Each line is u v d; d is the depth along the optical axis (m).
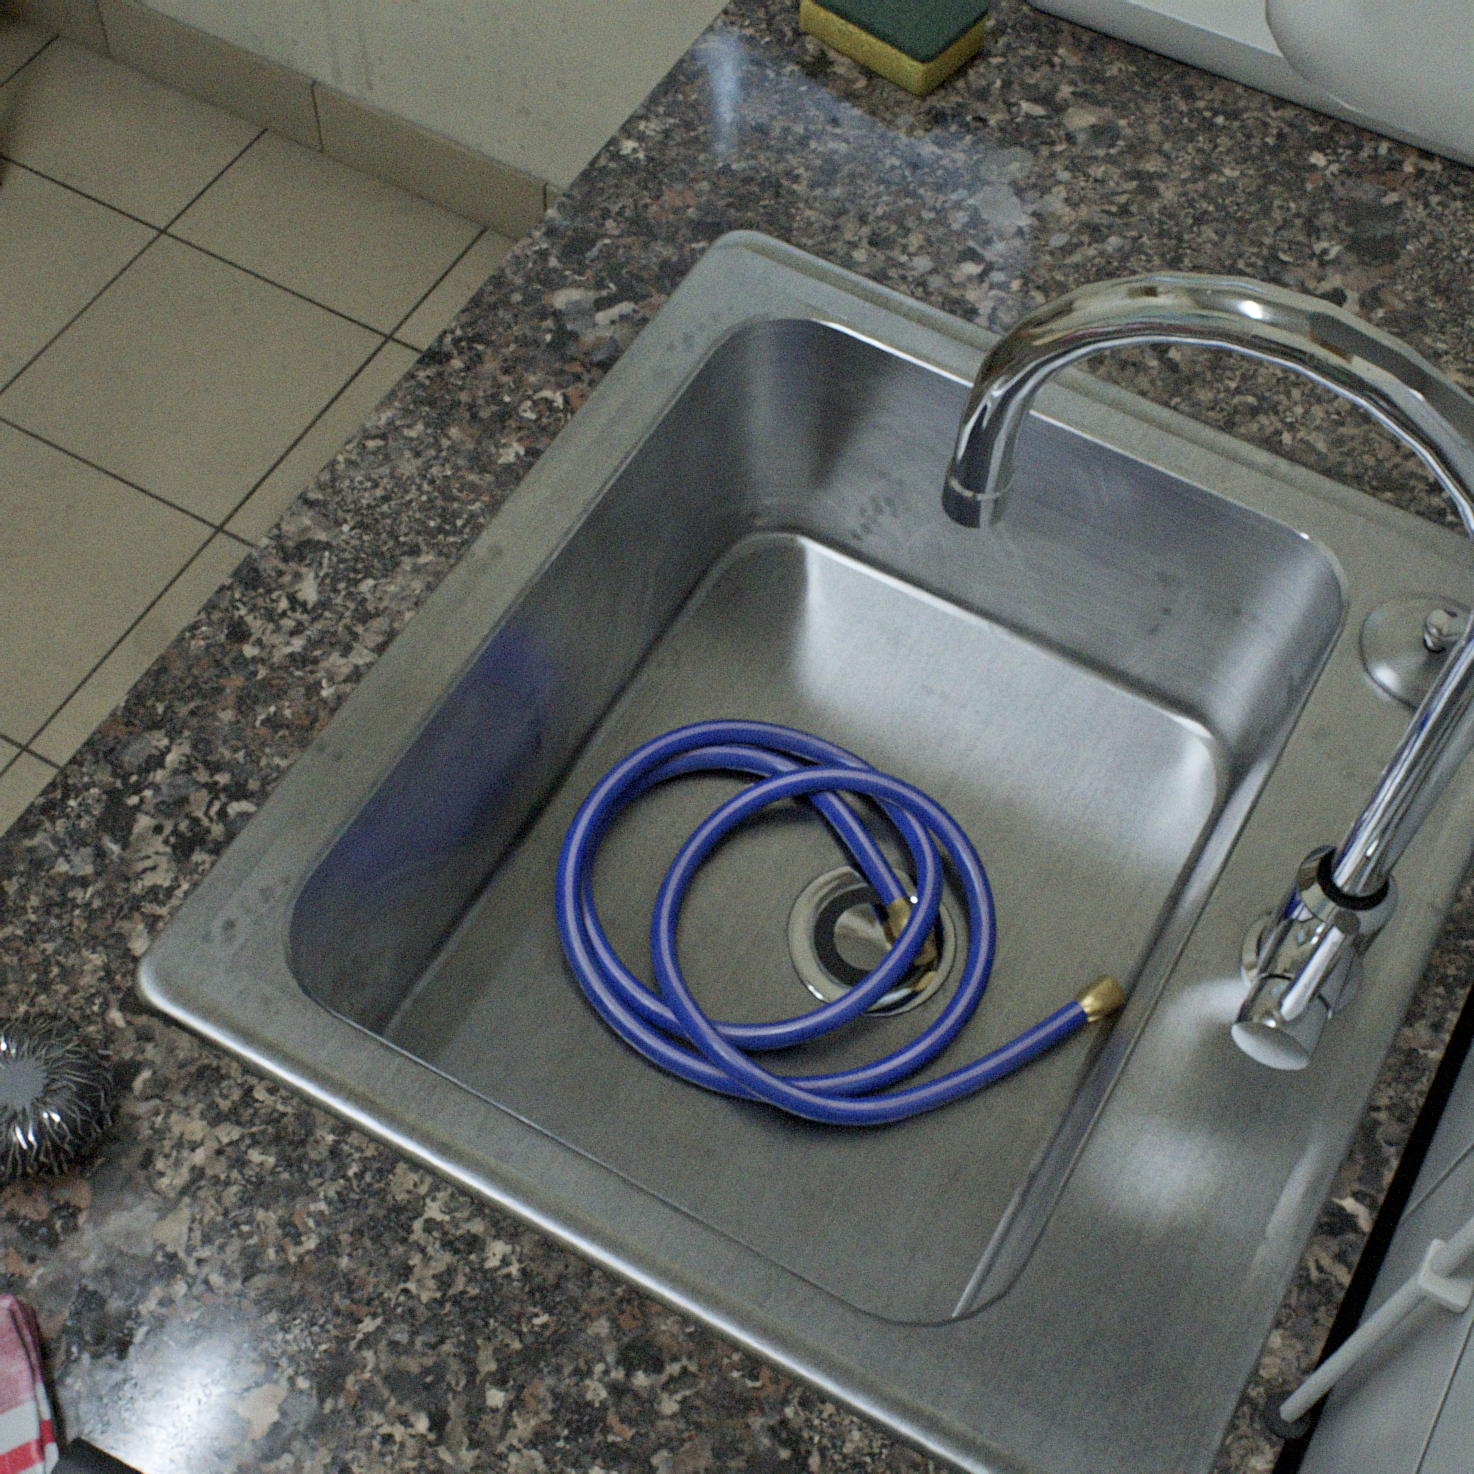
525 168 2.231
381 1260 0.839
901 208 1.161
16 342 2.213
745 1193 1.036
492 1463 0.799
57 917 0.913
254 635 0.995
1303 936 0.856
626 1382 0.817
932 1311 1.009
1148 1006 0.913
